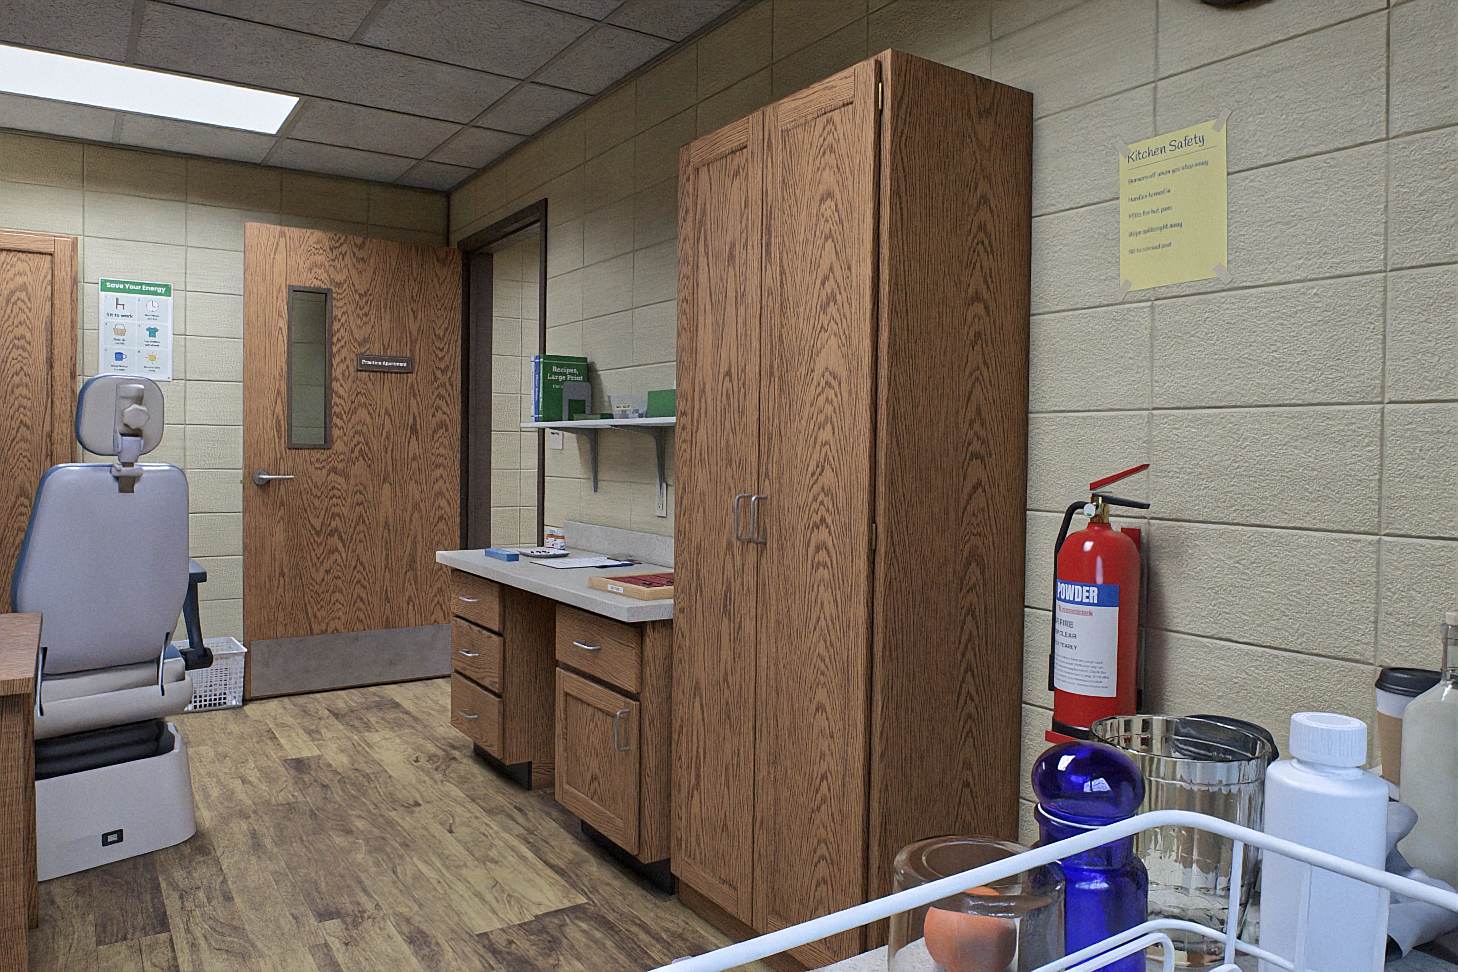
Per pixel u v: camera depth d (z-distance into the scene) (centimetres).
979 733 205.3
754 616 220.6
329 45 329.1
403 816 311.1
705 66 315.3
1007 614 208.9
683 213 245.0
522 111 394.3
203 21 309.9
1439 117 146.5
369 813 313.0
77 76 356.0
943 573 198.2
